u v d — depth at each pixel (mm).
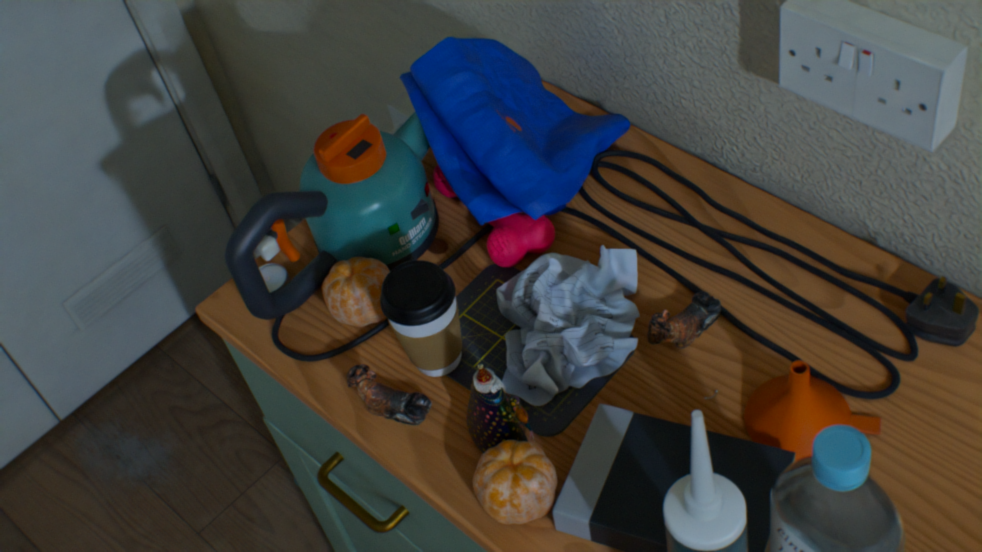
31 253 2036
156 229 2202
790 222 1183
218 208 2286
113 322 2230
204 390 2262
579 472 1007
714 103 1219
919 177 1082
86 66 1949
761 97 1162
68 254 2090
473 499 1043
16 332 2088
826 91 1041
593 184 1258
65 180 2017
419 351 1085
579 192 1248
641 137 1290
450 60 1215
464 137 1208
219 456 2162
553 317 1109
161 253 2229
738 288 1142
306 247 1265
